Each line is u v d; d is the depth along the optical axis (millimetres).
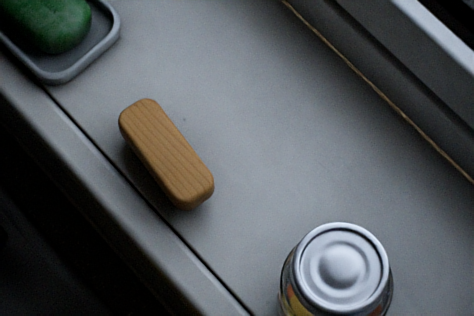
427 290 919
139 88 990
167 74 995
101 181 956
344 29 964
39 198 1183
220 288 921
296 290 820
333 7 958
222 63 999
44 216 1176
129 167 961
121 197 951
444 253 931
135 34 1011
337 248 828
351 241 830
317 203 948
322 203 948
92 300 1137
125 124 939
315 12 987
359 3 923
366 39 947
